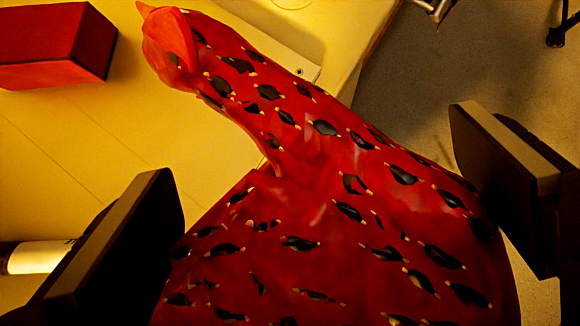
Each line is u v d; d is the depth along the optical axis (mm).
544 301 946
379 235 76
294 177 83
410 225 75
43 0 331
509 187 73
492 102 1224
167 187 91
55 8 270
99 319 60
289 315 76
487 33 1365
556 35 1276
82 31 266
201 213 248
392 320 73
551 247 64
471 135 88
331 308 74
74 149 265
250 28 325
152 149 268
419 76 1262
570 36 1375
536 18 1411
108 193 252
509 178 72
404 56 1300
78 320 57
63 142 268
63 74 270
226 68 94
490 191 83
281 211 79
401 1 1304
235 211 82
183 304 84
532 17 1413
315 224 77
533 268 69
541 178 65
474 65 1293
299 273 76
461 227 74
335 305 74
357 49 336
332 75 321
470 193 80
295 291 75
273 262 76
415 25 1370
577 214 54
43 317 53
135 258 73
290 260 76
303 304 75
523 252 72
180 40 90
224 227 83
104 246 67
